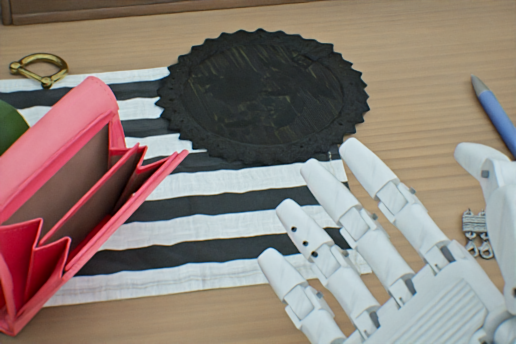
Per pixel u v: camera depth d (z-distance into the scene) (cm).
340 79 77.3
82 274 66.4
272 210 69.8
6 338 63.6
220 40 80.0
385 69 78.7
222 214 69.5
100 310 64.8
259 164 72.4
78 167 64.0
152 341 63.4
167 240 68.1
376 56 79.6
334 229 68.8
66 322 64.3
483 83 76.6
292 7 83.2
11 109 64.2
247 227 68.8
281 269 59.2
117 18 82.3
